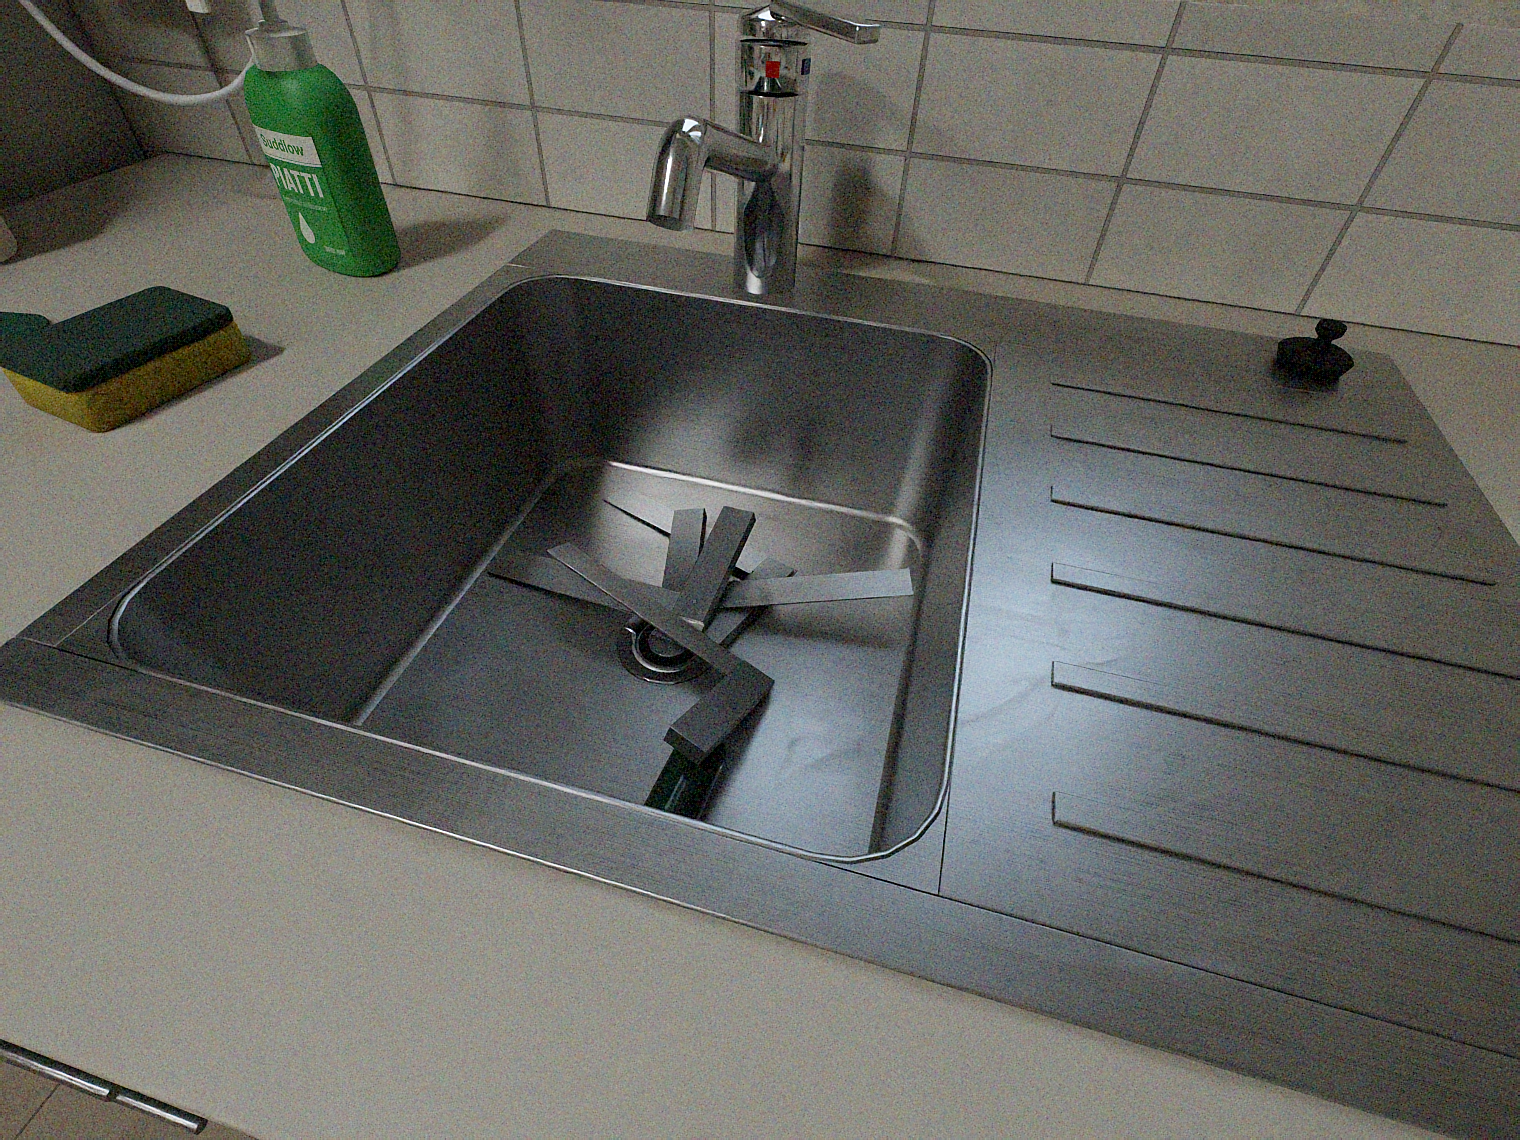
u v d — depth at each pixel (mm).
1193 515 369
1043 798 257
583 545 571
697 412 591
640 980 214
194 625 339
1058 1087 200
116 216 595
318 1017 205
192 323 412
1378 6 435
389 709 460
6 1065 937
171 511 349
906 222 576
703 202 607
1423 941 228
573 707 466
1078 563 344
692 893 230
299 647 401
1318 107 467
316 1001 207
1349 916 232
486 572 547
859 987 215
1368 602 333
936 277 573
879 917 227
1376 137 469
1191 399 448
